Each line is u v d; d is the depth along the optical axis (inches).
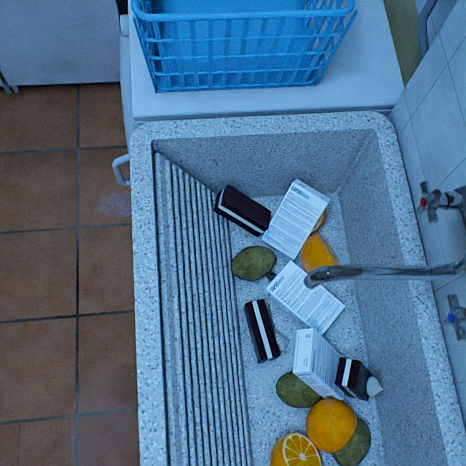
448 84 31.53
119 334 66.75
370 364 43.27
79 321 66.96
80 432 62.45
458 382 32.81
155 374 31.99
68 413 63.08
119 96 78.95
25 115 76.69
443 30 31.67
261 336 41.80
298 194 43.50
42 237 70.46
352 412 39.38
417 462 35.62
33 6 61.99
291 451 38.26
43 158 74.50
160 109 39.88
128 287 68.94
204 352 37.35
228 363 40.24
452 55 30.85
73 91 78.67
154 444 30.63
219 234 44.72
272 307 44.83
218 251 43.33
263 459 40.61
